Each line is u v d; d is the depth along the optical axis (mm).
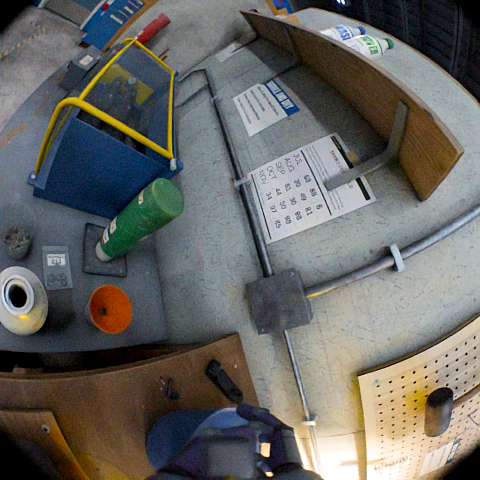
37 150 292
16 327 81
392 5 550
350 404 257
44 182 286
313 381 313
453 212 236
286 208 429
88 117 474
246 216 478
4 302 69
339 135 397
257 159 500
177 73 602
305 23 556
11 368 163
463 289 198
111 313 348
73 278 336
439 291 231
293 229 411
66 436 54
